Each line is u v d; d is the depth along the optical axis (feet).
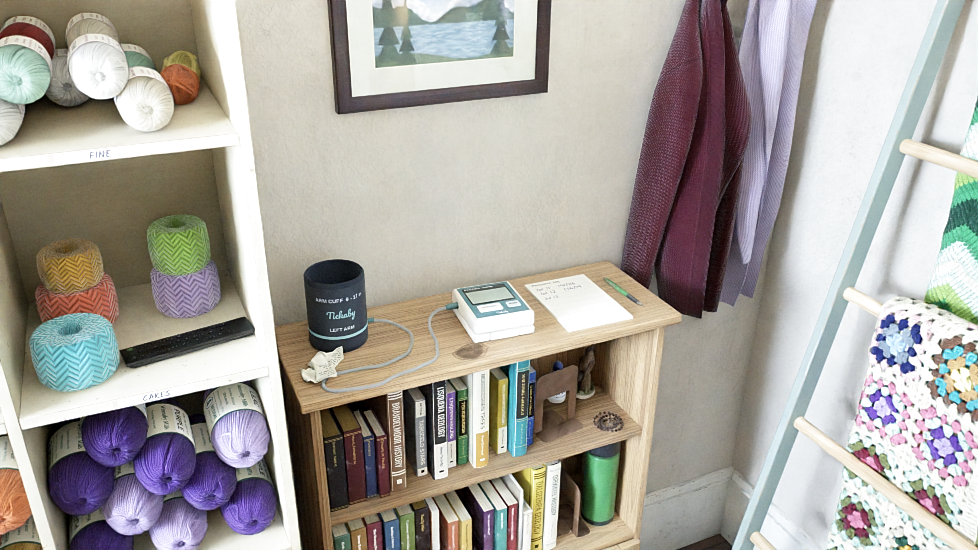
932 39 4.839
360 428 4.860
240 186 3.649
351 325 4.788
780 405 7.075
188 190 4.557
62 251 4.107
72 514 3.887
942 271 5.073
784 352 6.913
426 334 5.055
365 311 4.878
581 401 6.082
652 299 5.497
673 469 7.503
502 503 5.620
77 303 4.028
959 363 4.615
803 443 6.898
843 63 5.838
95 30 3.621
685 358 6.964
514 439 5.439
